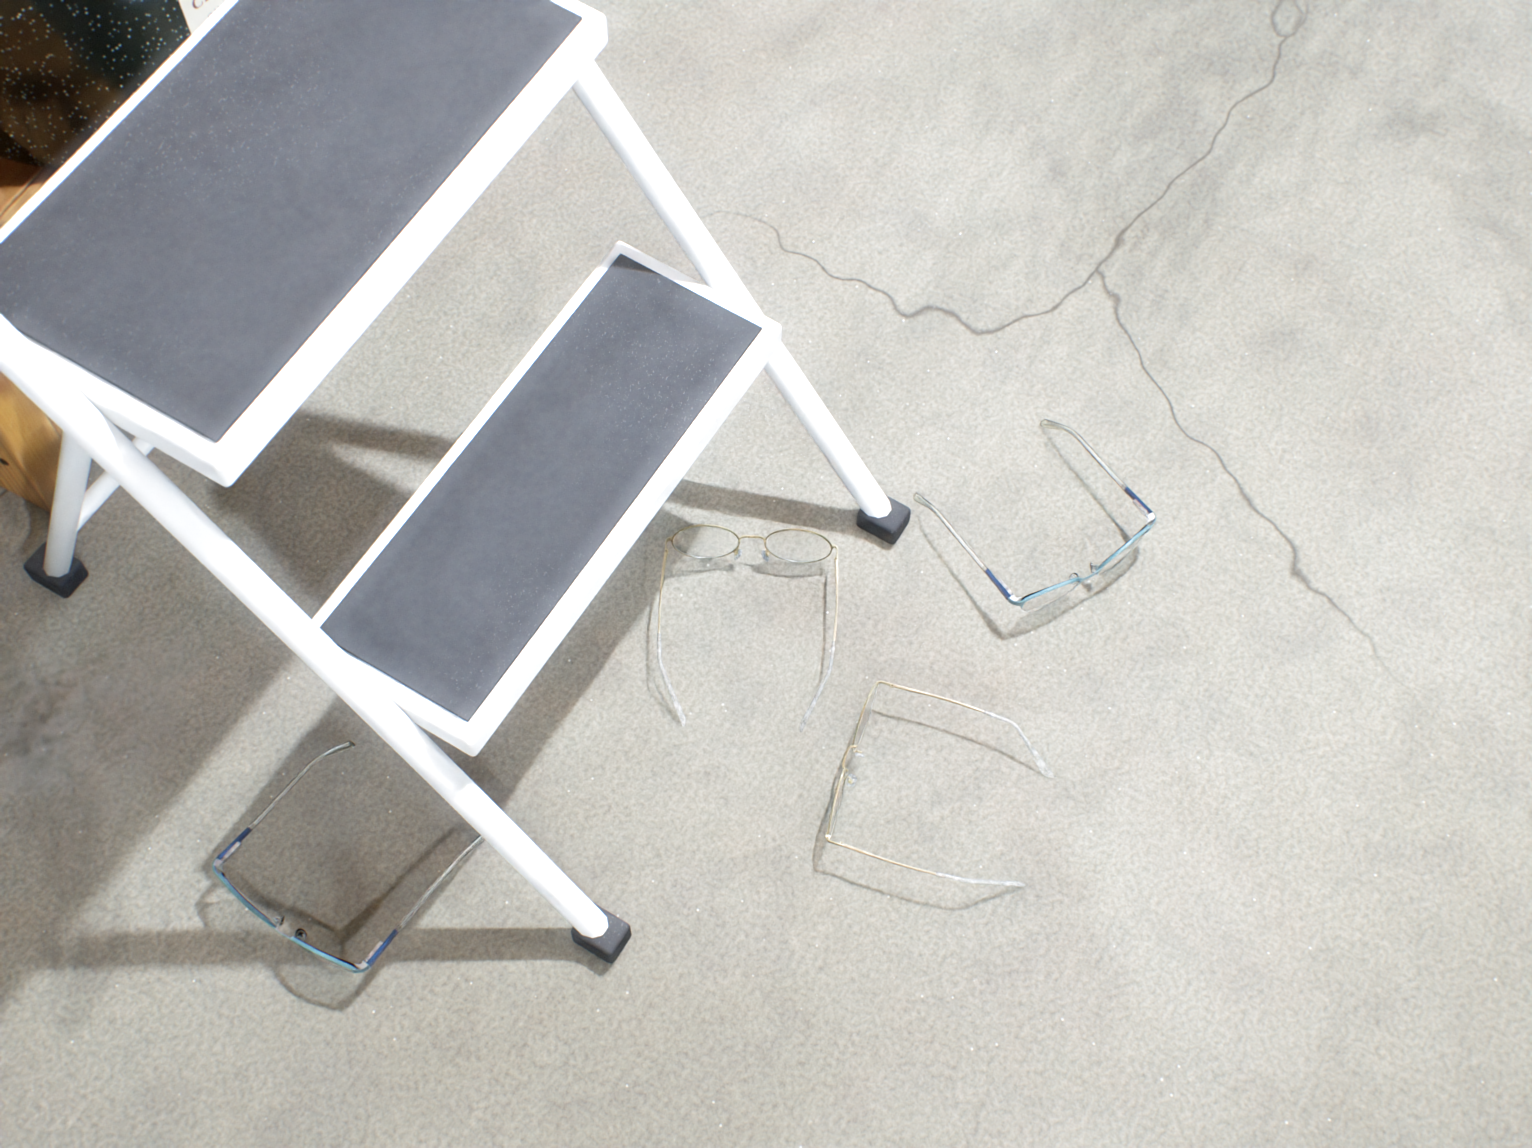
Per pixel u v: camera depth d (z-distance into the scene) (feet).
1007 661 5.105
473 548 4.379
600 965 4.743
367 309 3.794
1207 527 5.284
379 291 3.800
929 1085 4.629
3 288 3.754
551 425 4.521
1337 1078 4.652
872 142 5.835
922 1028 4.686
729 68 5.949
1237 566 5.234
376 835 4.880
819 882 4.839
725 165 5.793
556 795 4.930
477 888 4.823
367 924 4.782
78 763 4.956
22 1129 4.572
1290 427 5.422
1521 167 5.807
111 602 5.150
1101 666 5.102
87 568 5.192
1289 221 5.722
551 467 4.472
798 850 4.874
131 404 3.660
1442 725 5.043
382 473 5.328
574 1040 4.664
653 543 5.244
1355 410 5.447
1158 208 5.740
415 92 3.973
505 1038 4.665
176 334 3.716
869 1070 4.642
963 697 5.059
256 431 3.656
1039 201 5.747
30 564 5.107
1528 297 5.612
